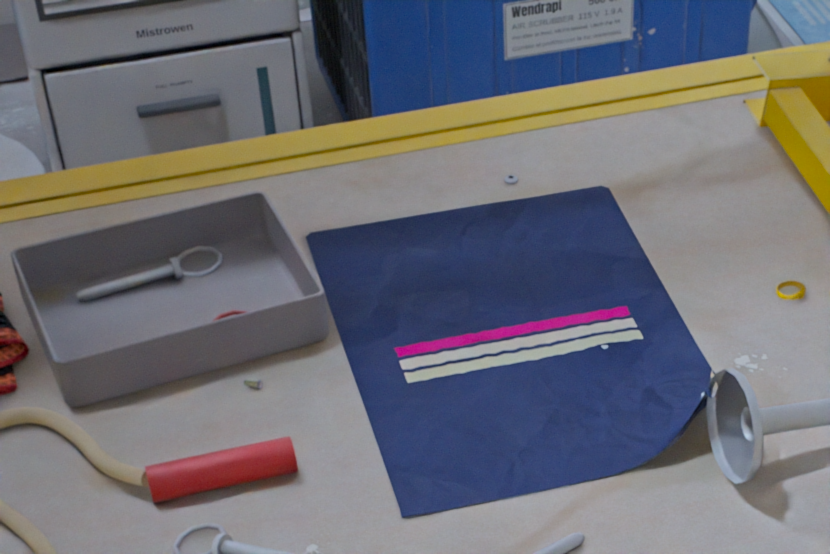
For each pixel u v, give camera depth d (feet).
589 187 4.868
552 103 5.170
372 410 4.189
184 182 4.851
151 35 8.208
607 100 5.188
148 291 4.490
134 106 8.415
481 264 4.608
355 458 4.085
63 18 8.011
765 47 10.044
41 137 9.510
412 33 8.317
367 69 8.522
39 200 4.785
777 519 3.971
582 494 4.016
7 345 4.309
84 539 3.884
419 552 3.876
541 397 4.244
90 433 4.127
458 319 4.444
